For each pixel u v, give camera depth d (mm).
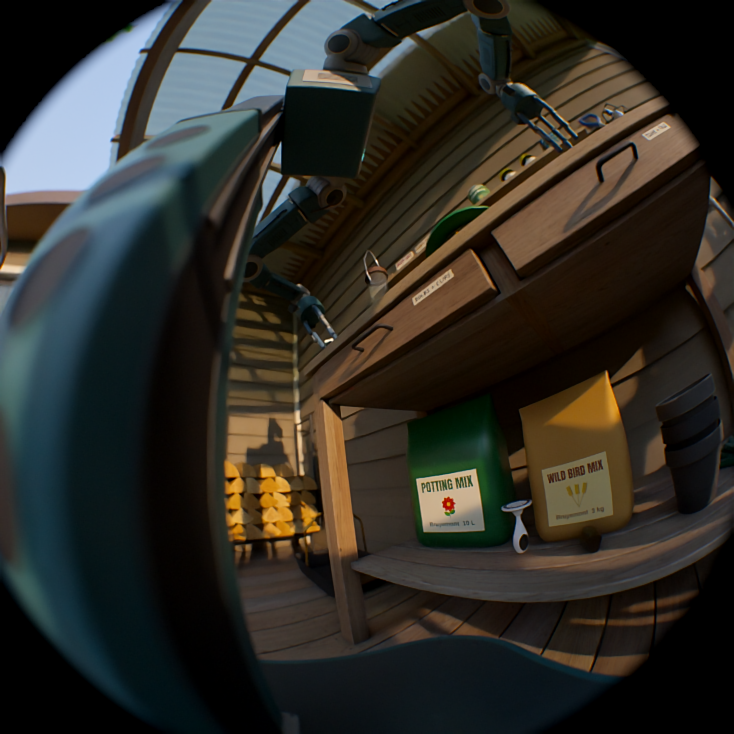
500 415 795
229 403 1854
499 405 807
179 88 530
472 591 287
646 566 86
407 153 1377
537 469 418
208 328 149
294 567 1137
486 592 267
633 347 427
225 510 149
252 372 2082
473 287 366
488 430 560
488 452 532
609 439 293
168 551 66
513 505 408
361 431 1424
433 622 483
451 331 427
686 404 134
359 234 1806
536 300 352
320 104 286
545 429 436
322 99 276
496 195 684
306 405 2073
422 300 456
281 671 148
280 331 2430
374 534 1186
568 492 343
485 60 204
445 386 724
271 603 684
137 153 98
